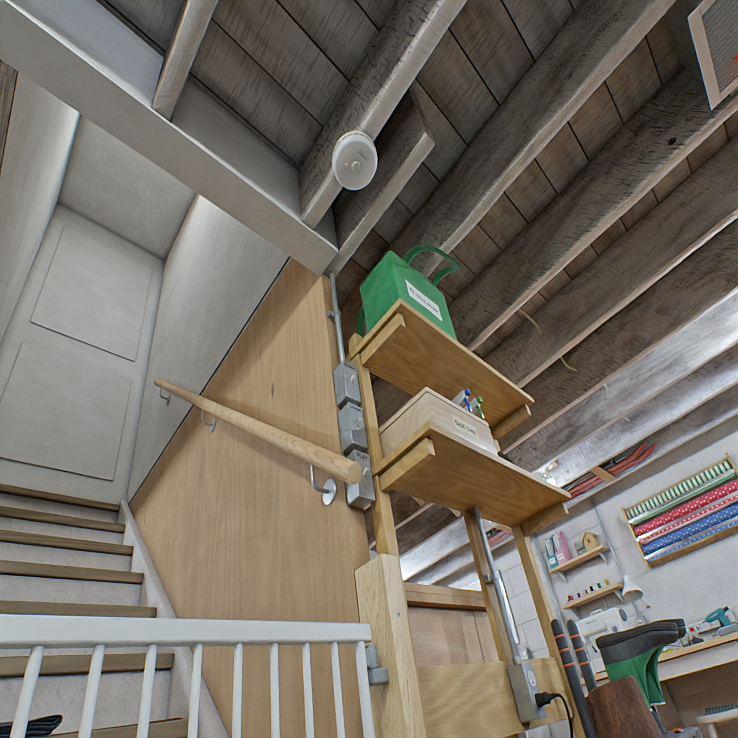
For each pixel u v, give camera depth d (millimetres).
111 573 1889
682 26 1197
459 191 1446
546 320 2073
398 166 1226
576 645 1251
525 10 1222
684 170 1708
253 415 1563
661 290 2118
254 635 651
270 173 1276
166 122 1023
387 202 1290
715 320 2289
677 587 3130
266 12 1116
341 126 1231
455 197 1455
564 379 2396
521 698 1060
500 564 4238
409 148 1204
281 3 1110
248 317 1863
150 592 1845
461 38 1240
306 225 1293
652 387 2443
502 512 1404
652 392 2437
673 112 1395
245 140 1258
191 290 2852
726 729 2760
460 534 3719
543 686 1193
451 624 1168
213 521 1606
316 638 725
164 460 2334
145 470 2606
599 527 3630
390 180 1248
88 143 3210
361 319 1504
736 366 2527
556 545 3717
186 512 1859
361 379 1203
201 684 1324
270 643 673
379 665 818
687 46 1240
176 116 1061
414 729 750
